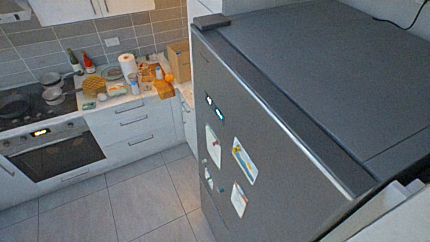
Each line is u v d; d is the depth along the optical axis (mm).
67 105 1779
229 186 1053
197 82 983
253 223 918
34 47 1817
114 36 2041
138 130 2135
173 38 2317
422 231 288
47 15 1469
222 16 842
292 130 497
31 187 1998
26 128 1614
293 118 521
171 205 2161
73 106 1773
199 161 1479
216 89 812
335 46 753
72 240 1930
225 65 690
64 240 1928
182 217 2088
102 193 2221
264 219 800
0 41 1693
